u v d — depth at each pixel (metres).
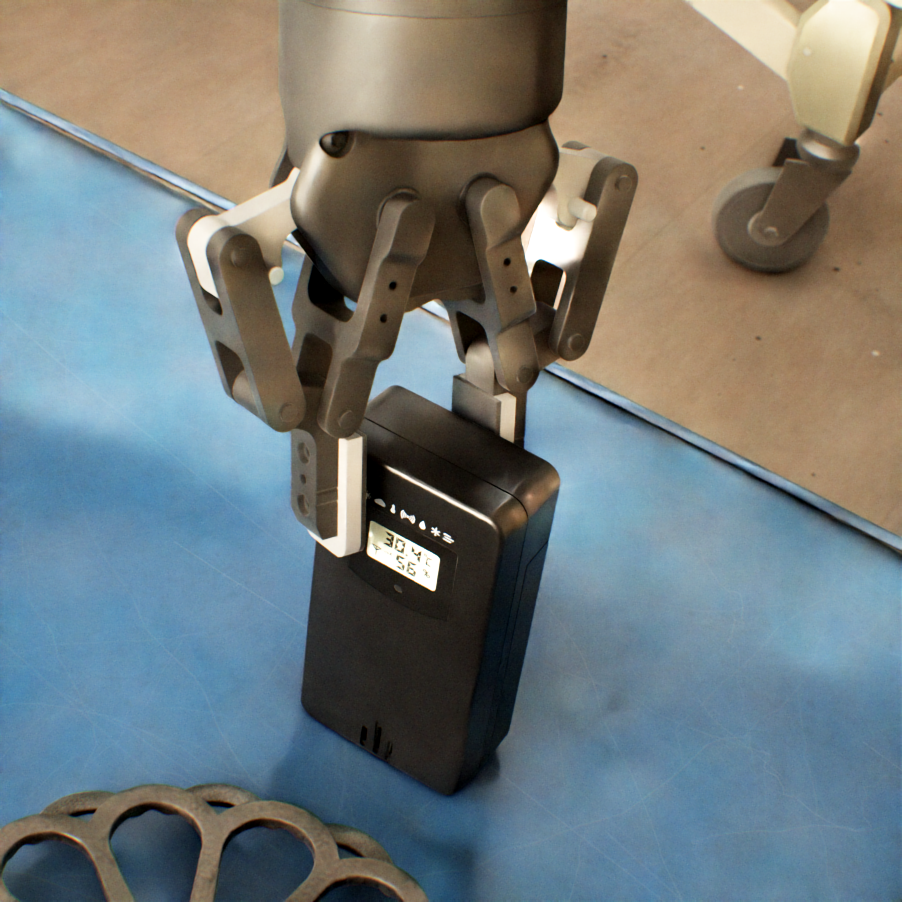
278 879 0.601
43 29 2.343
